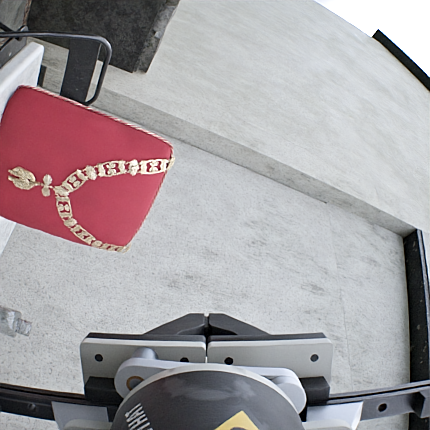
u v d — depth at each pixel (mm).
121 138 644
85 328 1403
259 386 89
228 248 2022
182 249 1875
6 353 1186
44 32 1096
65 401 108
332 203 2764
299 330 1898
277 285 2021
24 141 612
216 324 172
